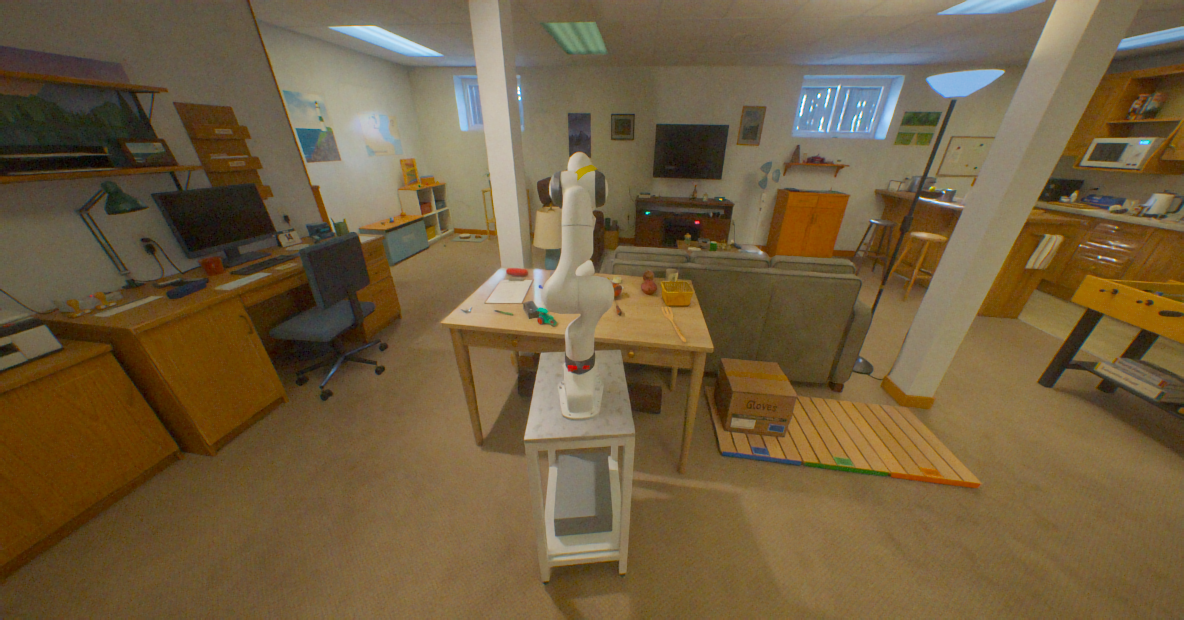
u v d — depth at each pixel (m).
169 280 1.798
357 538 1.388
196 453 1.730
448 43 3.565
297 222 2.621
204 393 1.655
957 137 4.264
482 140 5.095
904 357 2.164
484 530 1.426
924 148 4.372
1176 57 3.290
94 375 1.397
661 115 4.631
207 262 1.868
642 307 1.636
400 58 4.318
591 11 2.582
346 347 2.625
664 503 1.548
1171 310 1.805
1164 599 1.255
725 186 4.890
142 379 1.535
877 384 2.351
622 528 1.159
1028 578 1.308
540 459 1.747
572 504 1.272
